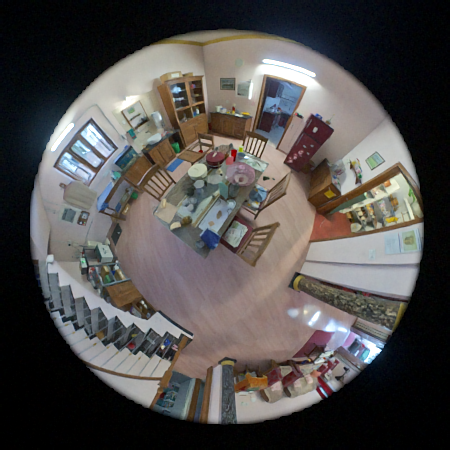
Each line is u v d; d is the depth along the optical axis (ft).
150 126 3.682
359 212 4.393
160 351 2.160
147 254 5.043
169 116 4.043
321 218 5.847
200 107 4.947
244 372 2.264
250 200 4.349
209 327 4.054
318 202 5.481
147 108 2.322
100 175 2.652
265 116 6.675
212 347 3.546
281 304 4.435
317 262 3.858
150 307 3.987
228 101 4.665
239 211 5.787
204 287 4.739
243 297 4.624
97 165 2.198
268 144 7.762
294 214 5.835
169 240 5.309
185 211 3.105
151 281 4.634
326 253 3.435
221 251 5.236
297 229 5.588
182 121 4.973
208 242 2.731
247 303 4.526
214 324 4.129
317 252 4.134
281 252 5.241
